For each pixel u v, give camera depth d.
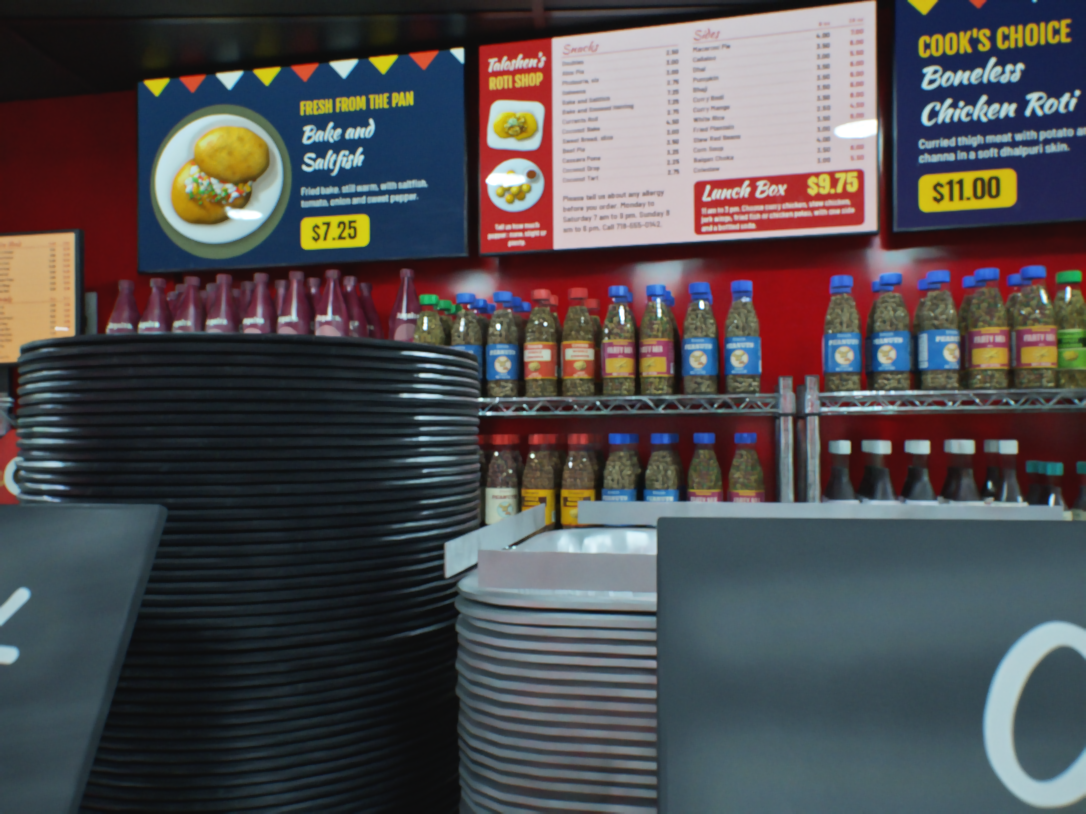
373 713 0.316
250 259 2.204
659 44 1.982
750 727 0.172
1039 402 1.880
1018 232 1.895
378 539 0.318
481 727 0.265
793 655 0.178
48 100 2.440
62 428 0.308
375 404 0.320
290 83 2.186
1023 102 1.814
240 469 0.298
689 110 1.965
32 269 2.156
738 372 1.696
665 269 2.062
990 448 1.716
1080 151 1.789
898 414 1.942
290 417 0.303
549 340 1.789
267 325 1.941
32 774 0.212
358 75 2.146
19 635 0.230
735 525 0.192
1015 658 0.172
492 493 1.802
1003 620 0.176
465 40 2.094
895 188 1.866
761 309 2.011
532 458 1.795
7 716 0.220
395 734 0.323
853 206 1.884
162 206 2.262
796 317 1.994
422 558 0.333
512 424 2.139
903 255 1.945
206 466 0.296
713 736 0.172
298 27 2.027
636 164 1.990
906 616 0.178
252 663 0.299
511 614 0.257
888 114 1.957
